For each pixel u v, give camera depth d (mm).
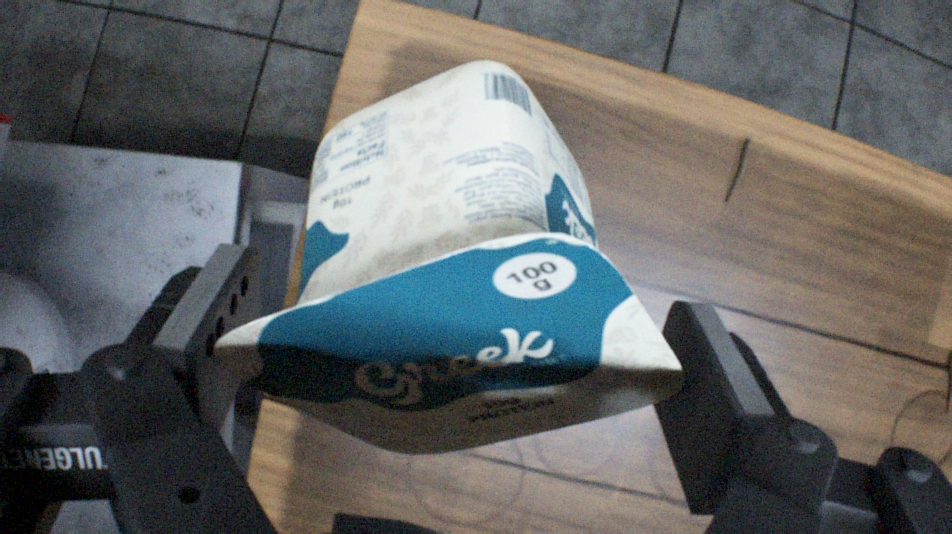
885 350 459
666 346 107
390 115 120
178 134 1180
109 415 77
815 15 1174
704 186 452
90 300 513
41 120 1176
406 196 108
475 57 447
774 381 459
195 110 1178
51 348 490
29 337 471
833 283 456
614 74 448
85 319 514
